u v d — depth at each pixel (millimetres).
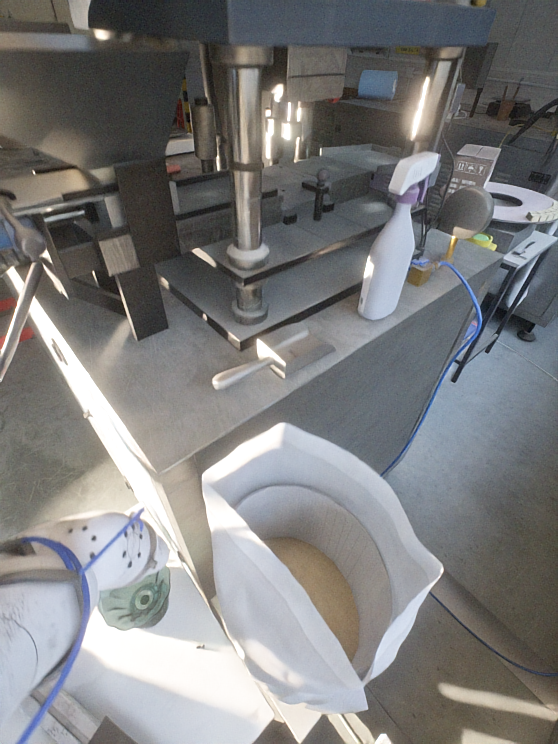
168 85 400
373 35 446
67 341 615
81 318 663
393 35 466
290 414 611
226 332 615
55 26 515
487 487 1655
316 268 781
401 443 1396
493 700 1131
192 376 565
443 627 1262
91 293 583
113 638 654
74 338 622
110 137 422
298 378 570
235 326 621
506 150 2063
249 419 514
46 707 209
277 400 540
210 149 705
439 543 1467
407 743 1056
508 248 1631
